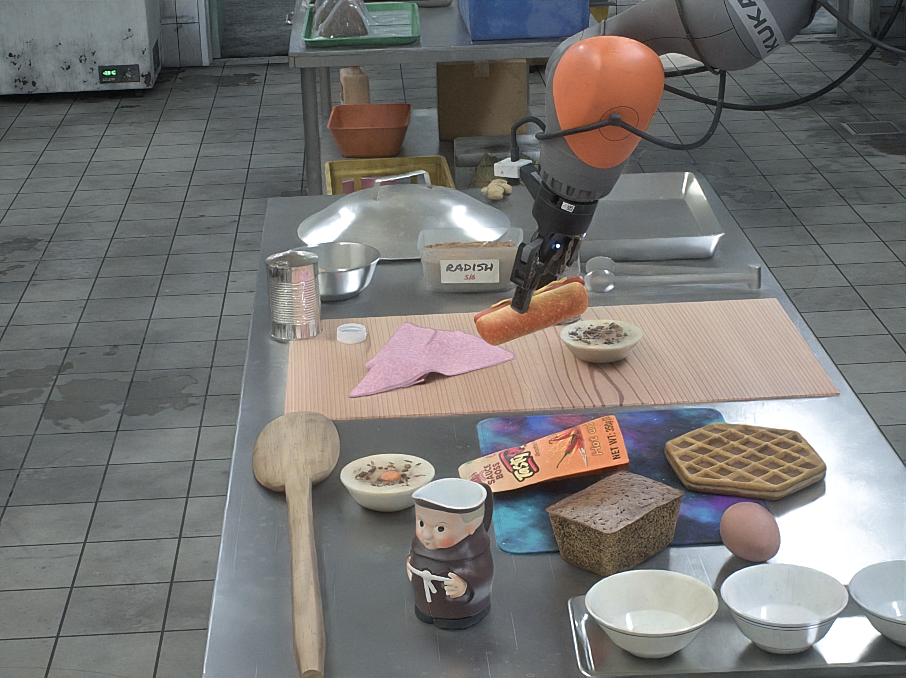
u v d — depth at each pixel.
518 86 6.126
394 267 2.937
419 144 6.156
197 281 5.505
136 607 3.616
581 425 2.158
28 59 7.734
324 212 3.117
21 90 7.778
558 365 2.506
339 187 5.226
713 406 2.362
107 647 3.472
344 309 2.756
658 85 2.166
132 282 5.515
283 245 3.065
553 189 2.264
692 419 2.318
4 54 7.721
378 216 3.024
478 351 2.561
